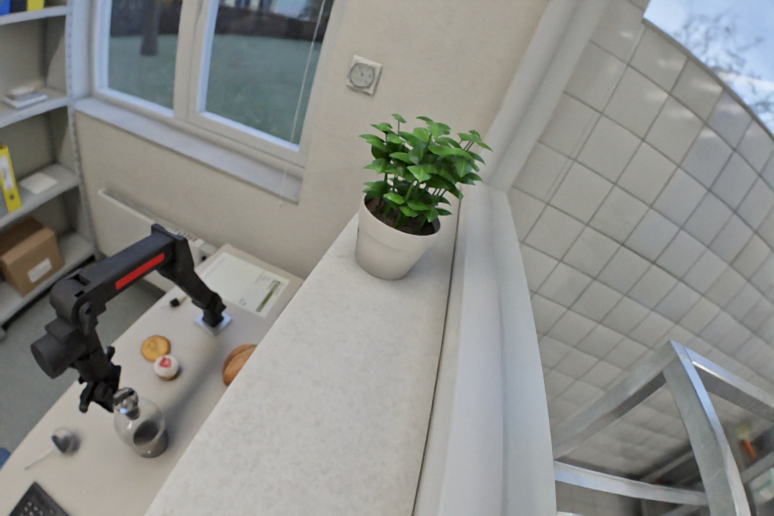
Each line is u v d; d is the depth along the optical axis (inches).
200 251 50.81
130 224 52.40
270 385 11.51
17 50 33.28
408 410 12.65
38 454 17.97
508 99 27.14
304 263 50.59
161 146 45.14
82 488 18.32
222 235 52.03
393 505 9.49
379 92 34.41
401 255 17.05
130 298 64.45
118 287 18.18
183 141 47.55
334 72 34.26
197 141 49.00
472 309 15.23
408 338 15.77
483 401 11.19
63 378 44.86
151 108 50.26
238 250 48.57
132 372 28.59
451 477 8.59
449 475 8.62
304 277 52.20
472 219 23.53
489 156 30.40
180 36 41.54
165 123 50.79
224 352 34.95
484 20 27.84
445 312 18.24
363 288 17.51
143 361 30.04
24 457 16.91
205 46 42.46
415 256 17.59
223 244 53.10
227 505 7.85
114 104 51.00
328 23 37.16
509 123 28.25
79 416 22.70
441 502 7.93
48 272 52.99
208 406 29.54
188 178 47.46
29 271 47.49
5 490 13.61
